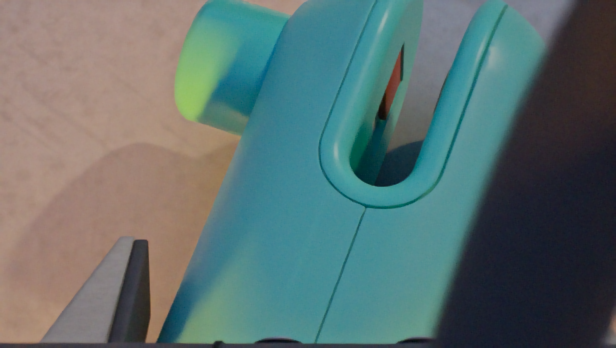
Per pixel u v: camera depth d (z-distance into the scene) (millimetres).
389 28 200
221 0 215
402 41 212
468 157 193
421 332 185
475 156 193
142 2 248
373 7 202
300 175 192
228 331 184
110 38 245
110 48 245
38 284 229
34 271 230
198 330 187
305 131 195
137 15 247
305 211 189
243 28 211
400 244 187
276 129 198
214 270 191
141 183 235
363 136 203
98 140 238
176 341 189
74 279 229
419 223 188
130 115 240
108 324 179
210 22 212
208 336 185
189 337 187
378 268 185
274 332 182
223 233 194
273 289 185
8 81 243
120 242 204
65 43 245
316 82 198
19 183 236
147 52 244
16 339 225
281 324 183
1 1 249
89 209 233
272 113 200
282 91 201
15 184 236
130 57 244
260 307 184
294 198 190
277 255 187
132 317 186
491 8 204
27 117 240
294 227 188
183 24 246
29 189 235
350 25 201
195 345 103
